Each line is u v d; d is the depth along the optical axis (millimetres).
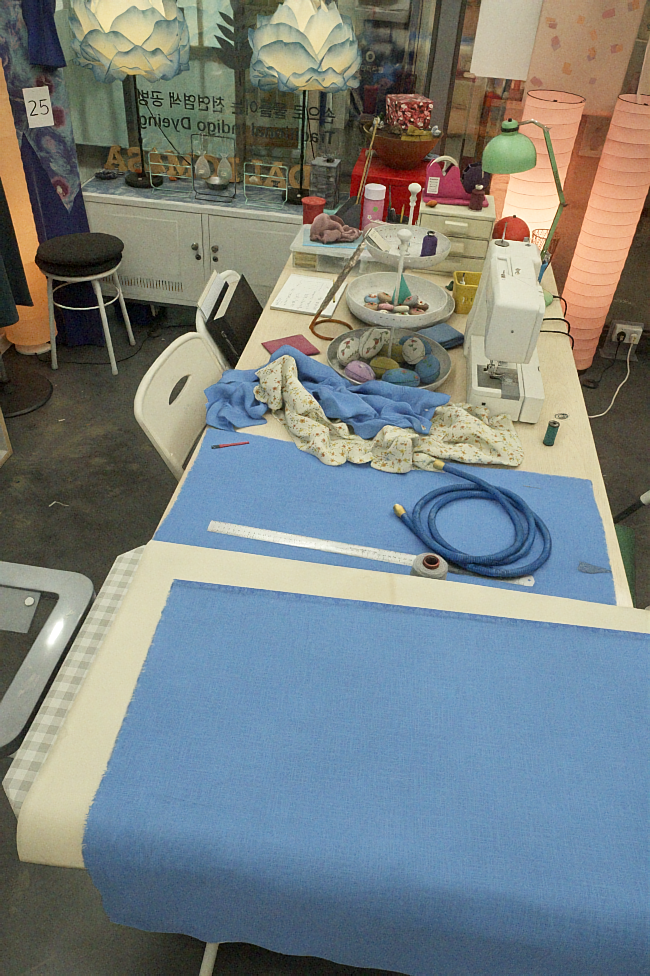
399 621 1023
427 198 2294
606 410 3159
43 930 1483
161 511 2493
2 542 2333
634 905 742
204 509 1416
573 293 3155
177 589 1044
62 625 1003
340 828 786
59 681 918
